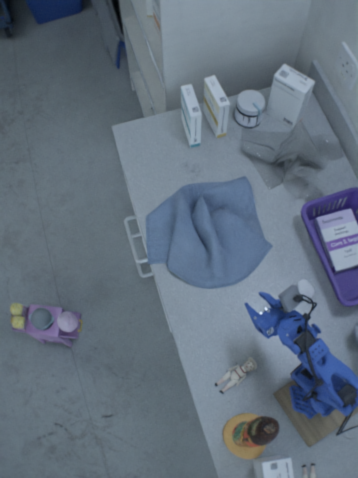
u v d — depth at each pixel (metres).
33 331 1.814
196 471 1.854
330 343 1.129
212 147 1.314
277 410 1.074
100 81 2.525
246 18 1.232
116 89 2.504
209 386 1.095
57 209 2.259
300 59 1.434
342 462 1.026
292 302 0.890
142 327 2.068
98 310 2.092
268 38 1.332
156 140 1.321
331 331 1.139
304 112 1.322
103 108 2.460
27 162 2.350
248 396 1.086
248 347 1.127
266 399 1.084
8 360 2.008
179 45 1.263
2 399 1.946
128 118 2.437
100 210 2.257
